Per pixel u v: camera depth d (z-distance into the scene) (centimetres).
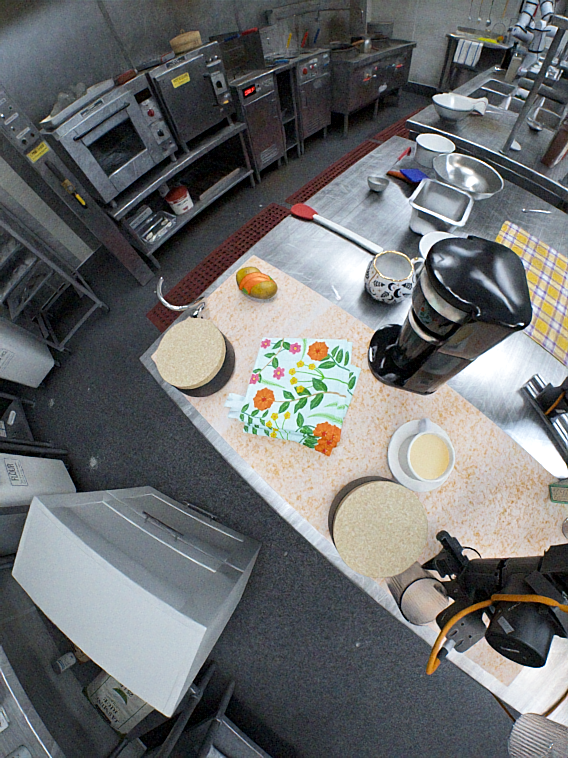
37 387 187.5
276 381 52.2
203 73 112.7
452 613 20.2
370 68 165.8
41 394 183.6
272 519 122.6
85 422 164.4
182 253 200.7
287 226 72.7
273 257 69.2
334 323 58.6
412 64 222.7
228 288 68.1
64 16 75.9
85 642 50.2
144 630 50.1
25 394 188.6
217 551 93.4
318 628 98.6
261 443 52.7
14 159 116.0
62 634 92.3
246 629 103.9
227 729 66.9
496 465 41.1
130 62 121.9
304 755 70.8
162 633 49.4
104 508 89.6
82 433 161.9
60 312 213.3
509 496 38.4
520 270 24.5
